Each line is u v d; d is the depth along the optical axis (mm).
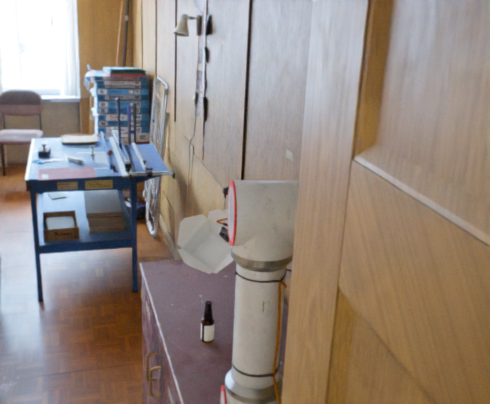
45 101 5795
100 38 5804
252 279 1030
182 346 1679
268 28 2041
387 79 416
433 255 346
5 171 5833
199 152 3202
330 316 506
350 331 490
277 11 1948
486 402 302
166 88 4016
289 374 625
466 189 330
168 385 1683
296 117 1834
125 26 5739
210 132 2936
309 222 549
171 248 4157
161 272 2123
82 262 3947
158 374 1881
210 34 2837
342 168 471
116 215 3524
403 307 383
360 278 445
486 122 312
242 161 2406
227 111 2610
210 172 2979
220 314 1859
